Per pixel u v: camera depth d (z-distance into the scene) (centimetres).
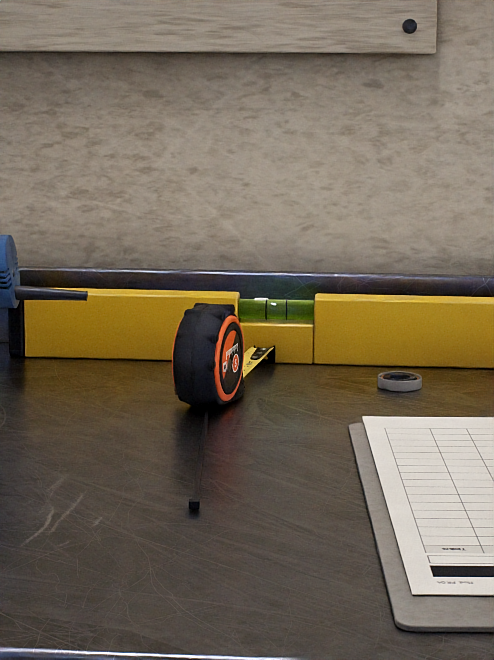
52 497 80.8
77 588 68.2
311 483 83.6
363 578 69.7
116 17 113.8
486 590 67.2
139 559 71.8
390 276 114.5
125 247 118.9
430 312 110.1
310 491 82.2
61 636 63.0
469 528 75.3
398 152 115.8
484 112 114.8
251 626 64.2
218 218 117.9
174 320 111.5
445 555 71.5
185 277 115.6
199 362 95.9
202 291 112.8
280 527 76.4
